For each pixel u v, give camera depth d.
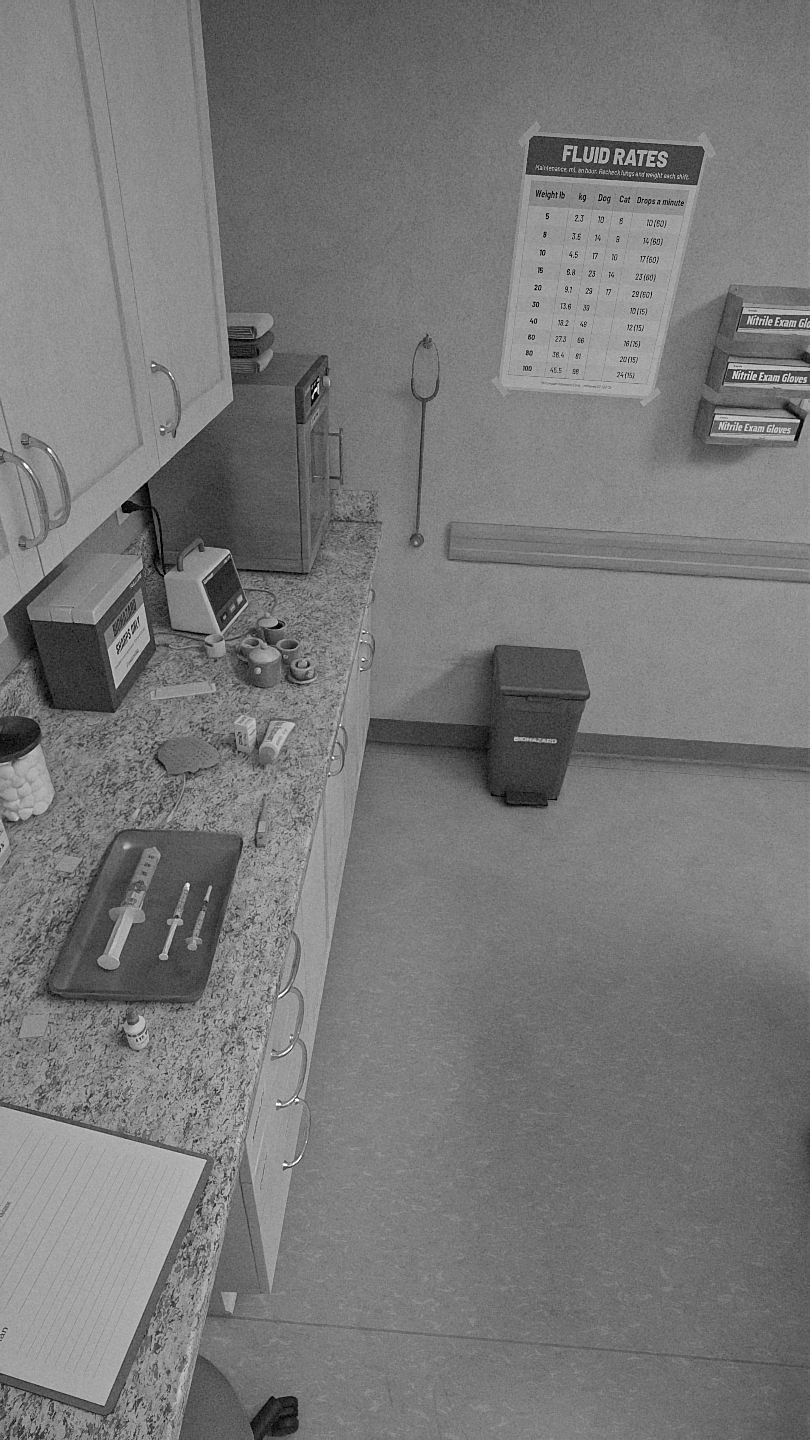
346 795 2.238
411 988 2.111
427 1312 1.506
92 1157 0.853
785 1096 1.902
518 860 2.531
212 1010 1.014
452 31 1.819
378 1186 1.691
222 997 1.030
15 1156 0.850
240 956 1.086
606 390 2.255
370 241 2.075
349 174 1.992
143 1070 0.942
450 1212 1.655
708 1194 1.707
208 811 1.330
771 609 2.628
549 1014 2.063
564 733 2.583
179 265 1.371
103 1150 0.859
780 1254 1.616
